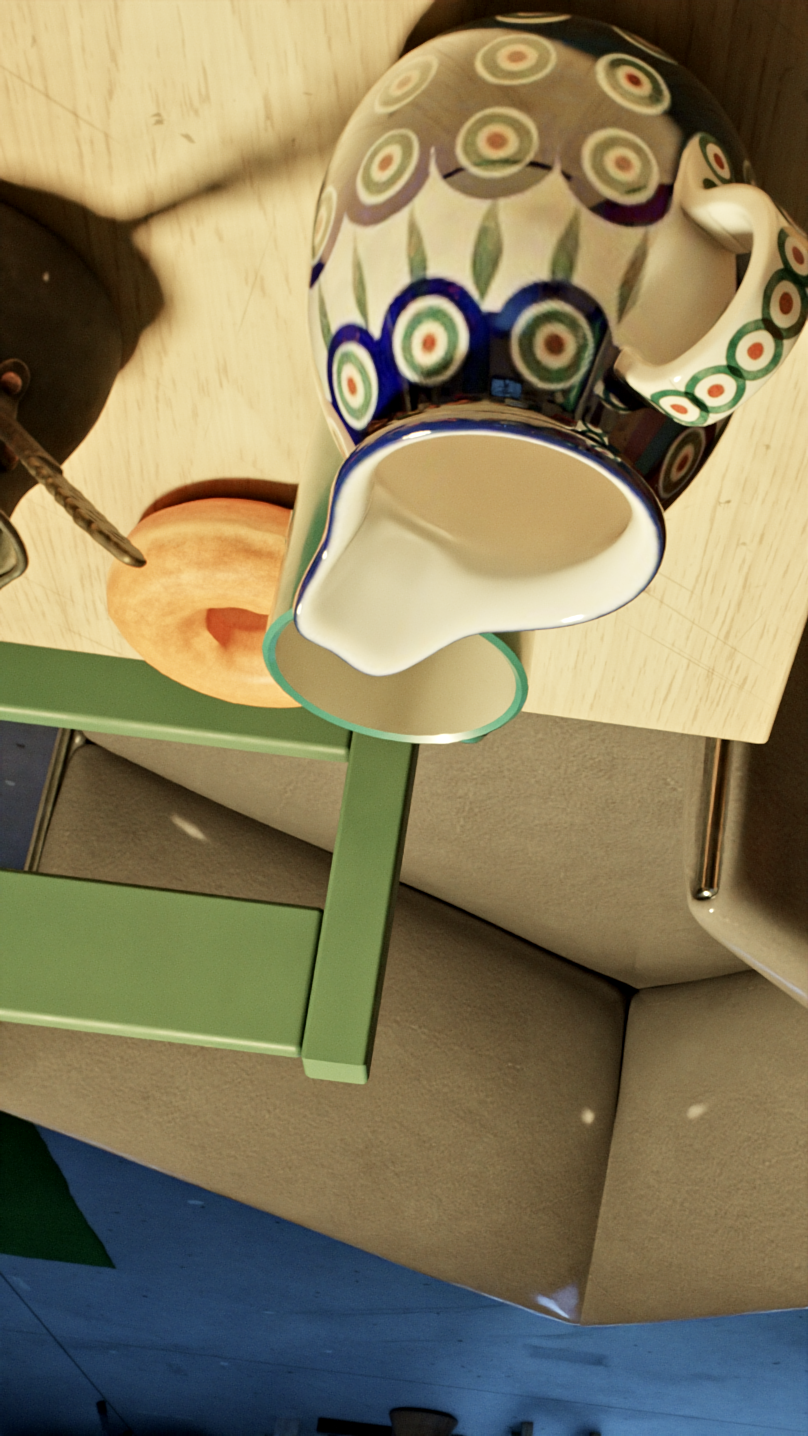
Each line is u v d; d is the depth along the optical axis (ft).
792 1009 5.184
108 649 2.555
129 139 1.743
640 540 1.535
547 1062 5.365
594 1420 20.419
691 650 2.400
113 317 1.916
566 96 1.456
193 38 1.633
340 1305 16.806
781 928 3.309
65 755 4.929
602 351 1.448
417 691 2.084
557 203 1.432
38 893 3.127
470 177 1.439
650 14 1.560
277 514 2.176
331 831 4.880
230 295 1.913
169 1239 15.348
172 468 2.180
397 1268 15.376
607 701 2.533
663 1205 5.510
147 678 3.233
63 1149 13.364
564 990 5.456
